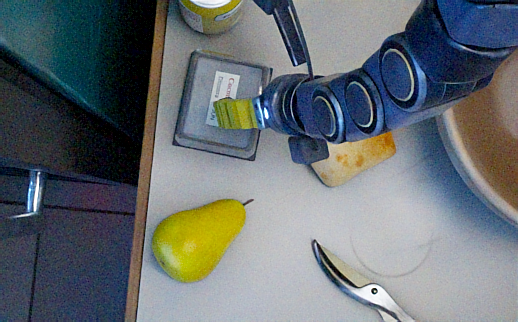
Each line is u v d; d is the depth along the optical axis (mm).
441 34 491
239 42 930
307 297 910
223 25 877
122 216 1827
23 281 1813
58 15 698
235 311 908
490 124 908
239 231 889
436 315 911
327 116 637
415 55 519
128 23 1137
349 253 915
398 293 912
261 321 908
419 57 516
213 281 910
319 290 911
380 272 914
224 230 871
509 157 900
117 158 1155
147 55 1413
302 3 934
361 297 901
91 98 899
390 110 568
